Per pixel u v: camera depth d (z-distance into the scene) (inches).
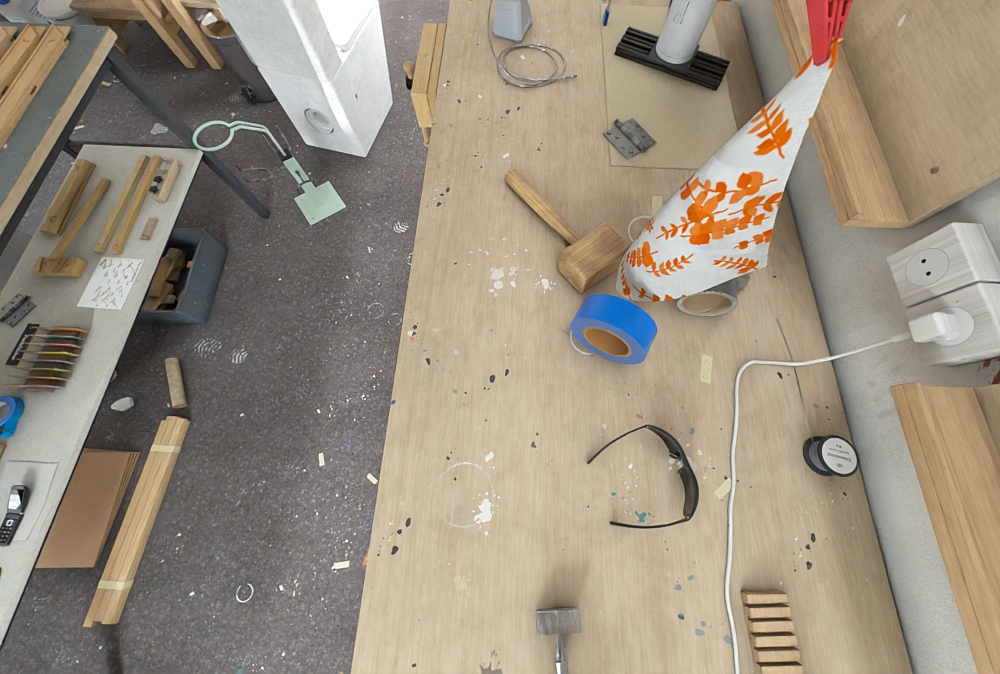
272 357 60.86
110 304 45.69
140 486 52.79
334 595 49.94
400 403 23.60
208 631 48.35
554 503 21.81
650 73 34.09
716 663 19.38
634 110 32.49
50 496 38.42
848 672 19.36
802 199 28.75
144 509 51.82
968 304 16.79
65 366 43.02
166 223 49.79
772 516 21.80
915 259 19.08
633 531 21.39
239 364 60.36
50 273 46.14
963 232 17.33
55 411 41.30
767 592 20.18
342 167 74.29
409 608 19.94
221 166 58.24
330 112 66.29
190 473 54.71
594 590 20.38
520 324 25.58
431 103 33.62
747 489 22.27
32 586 49.64
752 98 33.35
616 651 19.47
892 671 19.41
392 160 75.13
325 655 47.73
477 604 20.06
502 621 19.82
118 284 46.62
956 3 18.01
